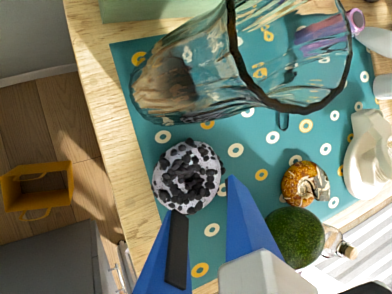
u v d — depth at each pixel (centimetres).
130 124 28.5
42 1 44.5
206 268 33.0
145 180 29.5
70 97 107.6
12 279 72.8
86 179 112.0
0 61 70.6
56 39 67.7
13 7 43.3
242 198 8.4
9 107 99.5
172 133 30.2
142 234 29.8
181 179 27.9
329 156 39.0
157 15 27.5
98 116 27.3
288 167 36.5
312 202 38.5
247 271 5.5
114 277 119.0
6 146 100.1
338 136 39.4
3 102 98.6
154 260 8.7
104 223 115.9
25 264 81.1
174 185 27.4
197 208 28.3
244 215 7.4
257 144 34.4
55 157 107.1
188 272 9.6
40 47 70.2
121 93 27.9
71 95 107.6
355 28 27.3
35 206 86.3
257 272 5.3
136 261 29.8
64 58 88.9
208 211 32.6
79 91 108.6
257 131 34.2
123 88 27.9
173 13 27.8
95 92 27.0
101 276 70.7
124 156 28.5
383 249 190.5
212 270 33.3
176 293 8.6
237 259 5.9
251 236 6.8
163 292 8.2
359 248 178.3
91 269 72.4
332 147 39.1
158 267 8.6
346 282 176.9
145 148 29.2
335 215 40.5
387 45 33.4
